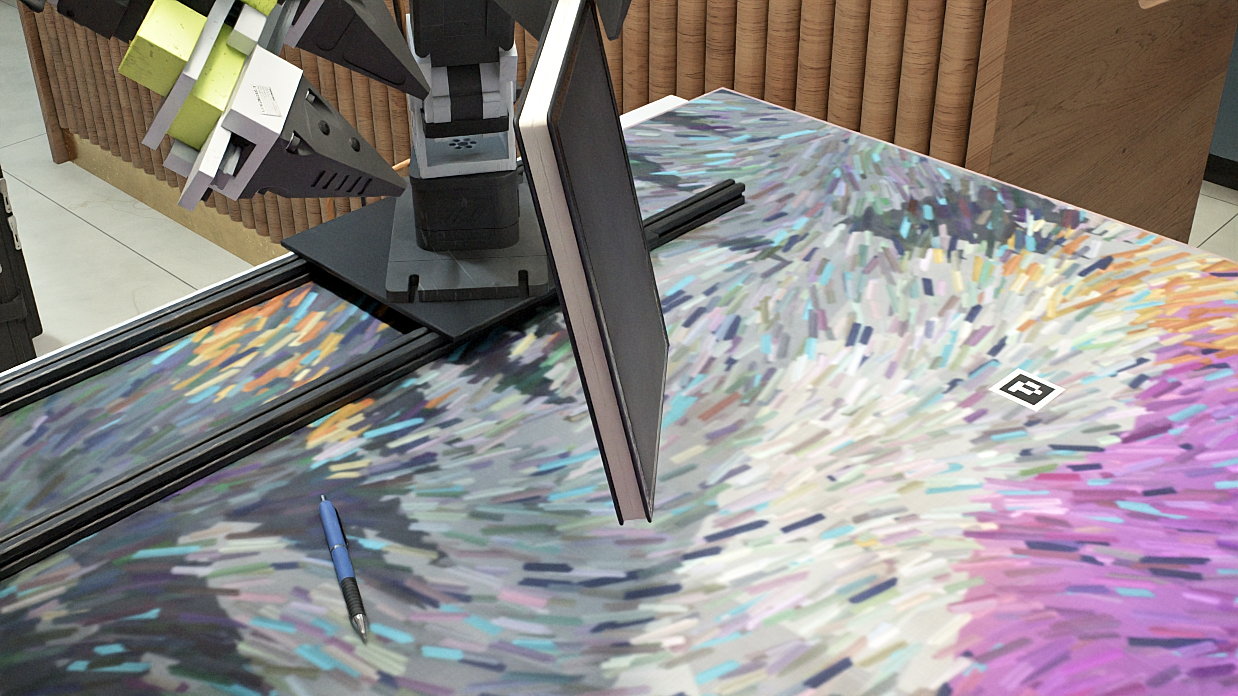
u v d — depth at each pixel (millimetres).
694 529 895
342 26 609
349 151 556
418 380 1044
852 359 1065
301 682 782
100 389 1036
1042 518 901
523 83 2050
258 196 2728
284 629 818
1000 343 1083
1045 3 1487
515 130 535
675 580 854
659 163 1369
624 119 1471
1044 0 1482
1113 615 824
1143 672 784
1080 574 855
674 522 901
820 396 1023
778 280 1170
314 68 2416
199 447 938
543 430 988
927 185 1324
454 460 959
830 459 957
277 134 518
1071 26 1555
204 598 841
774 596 841
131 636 813
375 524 901
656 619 825
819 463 954
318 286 1166
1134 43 1708
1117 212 1872
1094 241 1227
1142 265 1189
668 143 1410
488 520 904
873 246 1220
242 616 828
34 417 1005
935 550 875
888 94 1604
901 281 1167
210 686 779
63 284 2830
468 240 1137
